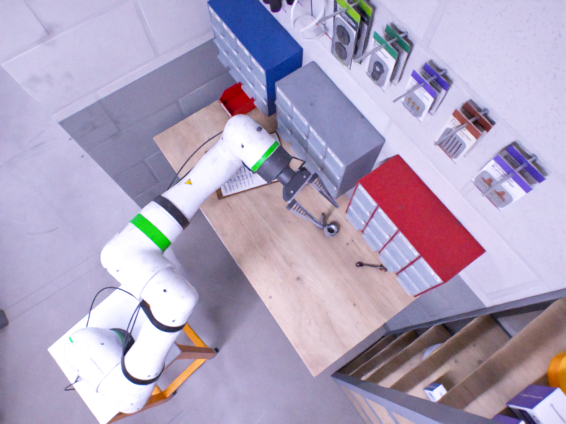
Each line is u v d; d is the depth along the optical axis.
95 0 1.110
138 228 1.041
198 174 1.124
